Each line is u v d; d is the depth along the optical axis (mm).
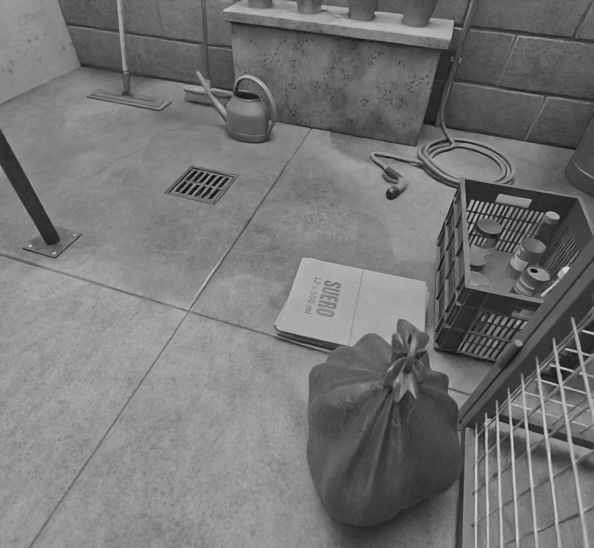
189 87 1908
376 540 689
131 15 1974
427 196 1445
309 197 1416
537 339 567
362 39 1483
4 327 982
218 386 887
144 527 692
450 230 1117
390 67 1518
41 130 1709
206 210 1343
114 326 995
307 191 1442
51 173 1475
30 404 844
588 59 1509
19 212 1305
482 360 957
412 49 1452
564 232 1074
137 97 1931
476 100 1735
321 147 1677
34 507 709
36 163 1520
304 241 1246
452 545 687
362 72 1564
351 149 1674
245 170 1530
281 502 727
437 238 1246
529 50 1550
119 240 1223
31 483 736
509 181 1505
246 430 819
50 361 919
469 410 792
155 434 807
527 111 1700
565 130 1702
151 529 690
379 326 981
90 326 992
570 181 1539
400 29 1437
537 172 1592
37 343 952
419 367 523
